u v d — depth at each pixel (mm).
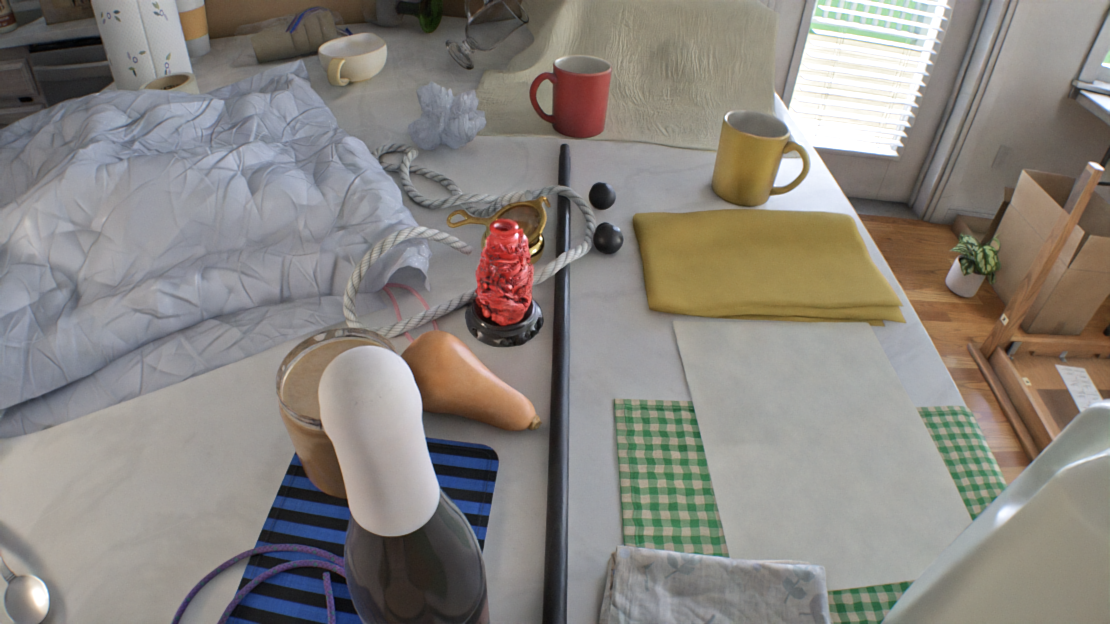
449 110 801
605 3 1007
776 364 558
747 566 384
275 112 793
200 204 551
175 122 685
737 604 373
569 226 694
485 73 1032
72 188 521
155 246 547
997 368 1764
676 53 1015
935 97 2233
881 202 2579
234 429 481
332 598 375
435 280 633
